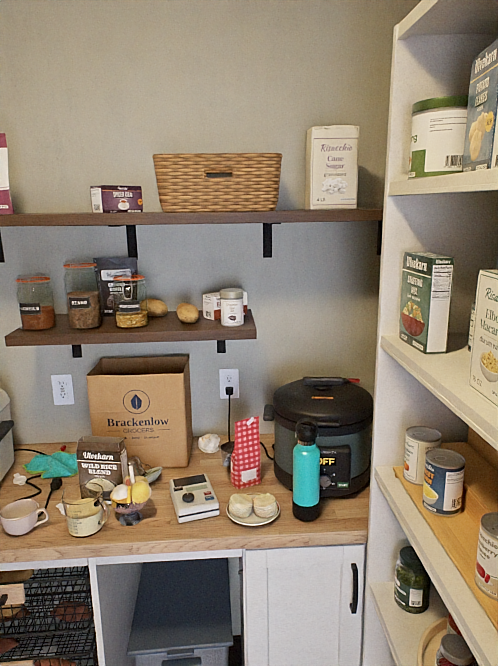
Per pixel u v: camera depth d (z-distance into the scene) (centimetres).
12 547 128.8
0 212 142.0
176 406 160.1
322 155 142.7
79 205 165.2
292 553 134.2
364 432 146.0
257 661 142.2
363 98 162.3
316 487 134.8
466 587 85.9
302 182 167.6
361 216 141.9
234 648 205.5
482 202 110.2
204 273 173.2
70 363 178.3
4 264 168.5
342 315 179.9
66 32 152.8
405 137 105.8
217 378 183.0
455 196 109.5
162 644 150.4
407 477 114.6
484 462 111.2
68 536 132.5
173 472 162.9
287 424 145.1
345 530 133.0
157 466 165.2
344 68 159.8
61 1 150.7
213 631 154.5
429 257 97.0
